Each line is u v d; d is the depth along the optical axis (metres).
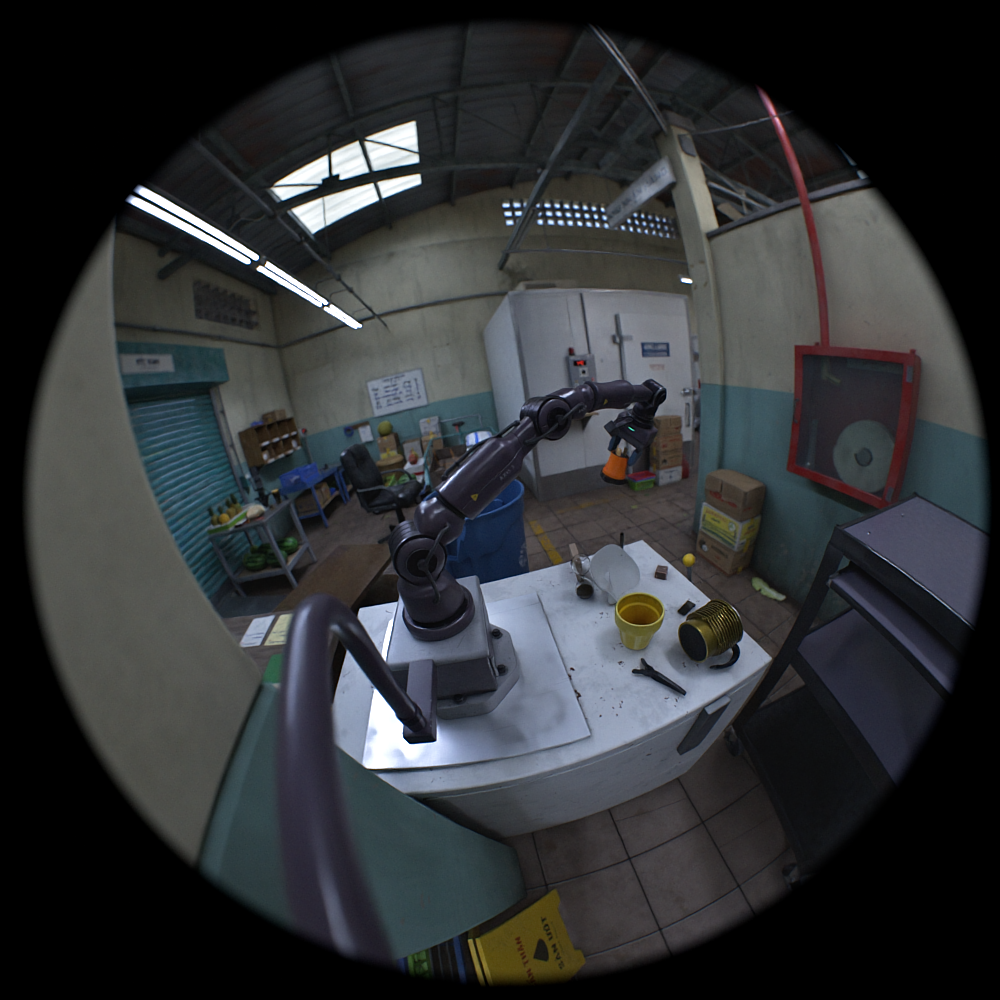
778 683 0.935
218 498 2.387
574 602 0.732
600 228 4.145
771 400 1.312
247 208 1.604
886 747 0.186
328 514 4.256
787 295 0.945
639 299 2.741
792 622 1.199
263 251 2.479
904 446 0.516
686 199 1.176
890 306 0.444
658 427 3.024
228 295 2.576
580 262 4.385
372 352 4.388
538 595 0.782
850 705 0.327
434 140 1.991
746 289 1.182
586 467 3.367
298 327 3.909
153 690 0.059
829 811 0.282
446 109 1.513
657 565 0.795
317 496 3.740
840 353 0.697
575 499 3.327
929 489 0.477
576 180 3.667
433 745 0.416
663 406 3.186
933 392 0.382
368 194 2.574
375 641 0.689
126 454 0.071
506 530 1.569
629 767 0.459
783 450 1.315
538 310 2.644
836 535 0.421
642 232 4.325
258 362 3.360
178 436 1.838
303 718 0.080
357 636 0.230
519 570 1.748
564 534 2.675
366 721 0.471
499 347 3.601
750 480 1.564
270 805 0.086
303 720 0.079
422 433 4.674
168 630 0.081
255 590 2.439
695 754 0.595
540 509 3.236
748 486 1.497
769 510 1.504
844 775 0.347
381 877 0.119
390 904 0.101
